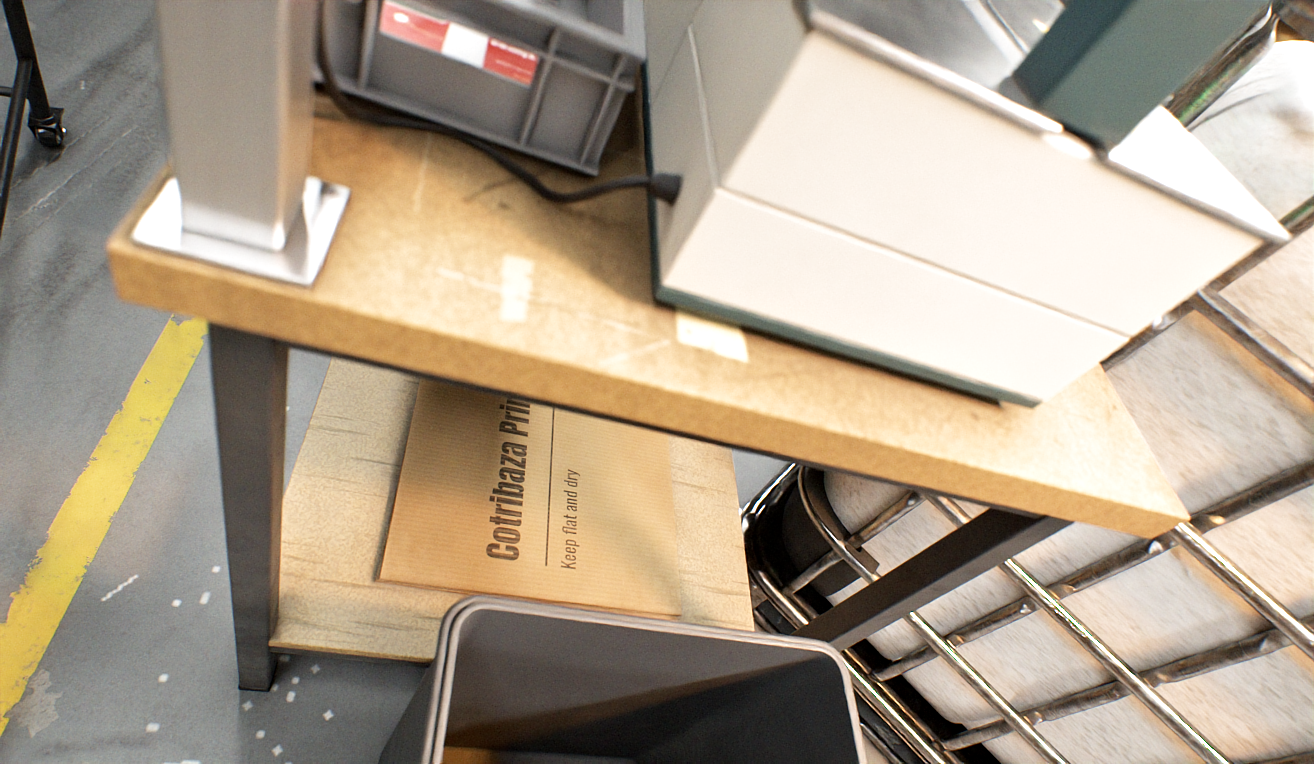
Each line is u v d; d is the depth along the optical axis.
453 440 1.102
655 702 0.886
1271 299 0.711
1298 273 0.691
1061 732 1.088
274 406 0.493
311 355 1.365
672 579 1.108
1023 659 1.072
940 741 1.235
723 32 0.447
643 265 0.500
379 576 0.939
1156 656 0.940
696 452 1.313
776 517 1.451
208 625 1.022
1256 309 0.722
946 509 1.009
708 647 0.730
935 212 0.409
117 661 0.954
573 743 1.049
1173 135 0.474
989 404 0.572
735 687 0.844
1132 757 1.026
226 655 1.008
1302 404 0.731
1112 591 0.941
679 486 1.248
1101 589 0.949
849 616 0.865
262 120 0.311
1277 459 0.765
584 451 1.191
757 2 0.401
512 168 0.500
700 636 0.704
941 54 0.358
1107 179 0.393
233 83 0.298
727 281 0.447
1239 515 0.789
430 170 0.470
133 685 0.945
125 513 1.067
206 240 0.357
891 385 0.533
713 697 0.875
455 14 0.435
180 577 1.045
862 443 0.488
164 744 0.921
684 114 0.487
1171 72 0.354
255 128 0.314
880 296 0.461
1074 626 0.961
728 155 0.387
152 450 1.139
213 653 1.003
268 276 0.363
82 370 1.171
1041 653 1.048
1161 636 0.925
